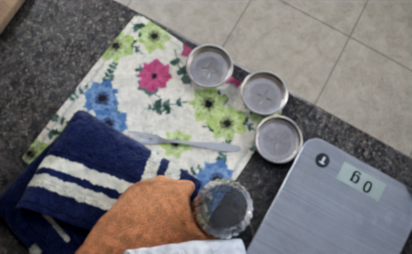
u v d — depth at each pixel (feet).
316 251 2.480
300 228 2.508
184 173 2.552
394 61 6.033
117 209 2.381
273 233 2.502
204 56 2.771
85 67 2.772
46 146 2.656
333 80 5.970
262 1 6.212
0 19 2.775
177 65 2.766
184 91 2.731
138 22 2.826
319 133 2.685
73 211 2.472
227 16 6.162
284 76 5.980
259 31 6.116
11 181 2.620
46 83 2.750
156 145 2.659
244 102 2.660
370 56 6.046
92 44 2.804
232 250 2.292
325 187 2.557
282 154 2.651
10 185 2.561
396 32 6.125
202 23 6.139
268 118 2.643
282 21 6.149
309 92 5.934
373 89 5.945
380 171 2.636
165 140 2.656
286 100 2.669
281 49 6.061
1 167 2.638
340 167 2.581
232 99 2.721
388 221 2.514
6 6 2.794
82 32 2.821
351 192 2.550
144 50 2.787
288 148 2.659
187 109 2.706
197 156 2.646
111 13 2.848
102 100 2.717
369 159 2.652
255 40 6.087
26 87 2.744
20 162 2.645
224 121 2.691
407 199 2.540
